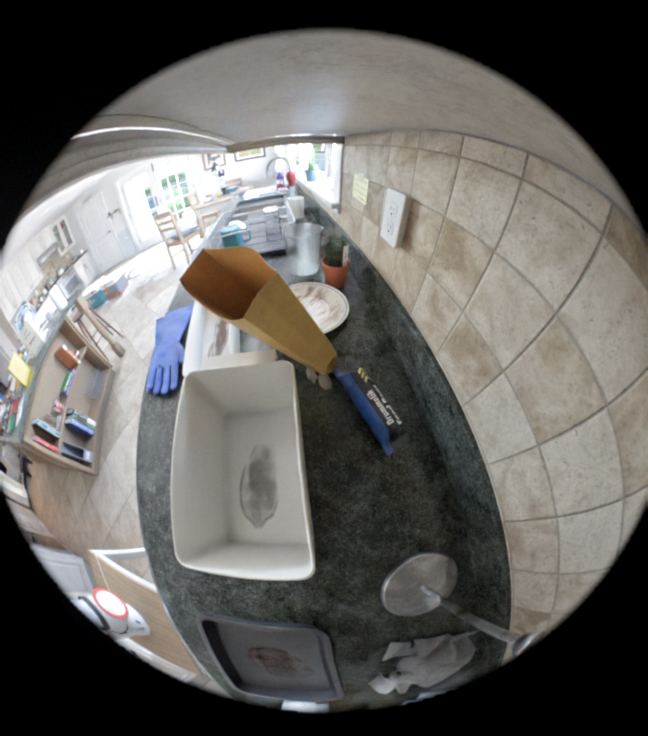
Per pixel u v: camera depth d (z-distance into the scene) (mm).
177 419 225
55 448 510
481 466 242
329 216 733
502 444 209
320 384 427
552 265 103
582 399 95
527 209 101
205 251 206
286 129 240
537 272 124
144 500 269
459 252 225
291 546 249
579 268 74
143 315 1902
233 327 437
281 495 309
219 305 275
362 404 360
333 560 251
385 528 281
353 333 503
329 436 371
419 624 154
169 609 131
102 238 2380
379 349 479
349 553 258
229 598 189
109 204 1846
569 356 109
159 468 312
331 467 341
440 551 246
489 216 153
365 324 521
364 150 325
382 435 332
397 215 307
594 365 80
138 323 1830
